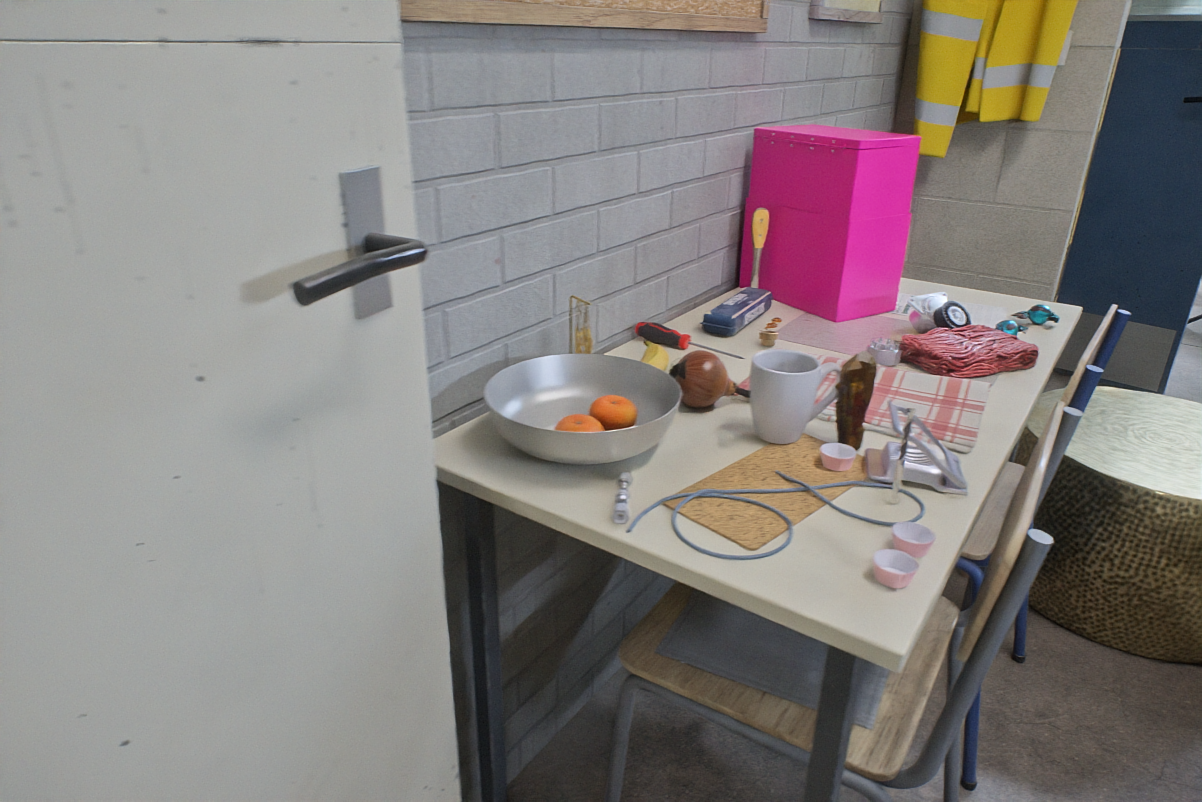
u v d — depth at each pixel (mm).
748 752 1484
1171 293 2867
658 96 1268
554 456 899
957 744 1269
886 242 1441
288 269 590
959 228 2301
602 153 1183
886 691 1019
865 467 951
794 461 963
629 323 1366
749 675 1041
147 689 552
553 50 1040
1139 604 1662
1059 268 2188
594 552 1463
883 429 1040
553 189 1110
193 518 558
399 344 719
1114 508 1651
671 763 1460
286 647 666
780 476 929
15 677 469
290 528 643
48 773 499
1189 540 1588
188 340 527
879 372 1196
